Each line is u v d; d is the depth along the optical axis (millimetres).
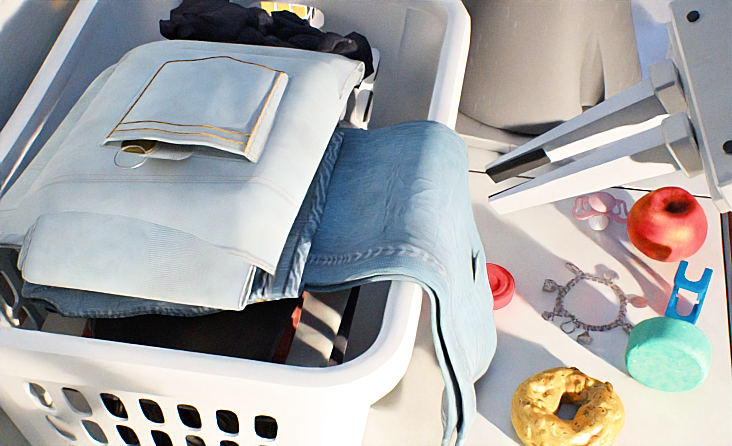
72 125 905
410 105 1115
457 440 910
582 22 1152
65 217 793
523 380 992
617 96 556
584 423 925
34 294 802
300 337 886
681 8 554
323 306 907
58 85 967
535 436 923
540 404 940
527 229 1128
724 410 969
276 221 785
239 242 767
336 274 796
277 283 784
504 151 1208
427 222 814
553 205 1154
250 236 769
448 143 886
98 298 790
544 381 956
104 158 824
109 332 827
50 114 958
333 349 904
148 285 760
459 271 853
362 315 1037
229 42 1013
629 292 1067
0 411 968
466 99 1223
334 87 897
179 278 758
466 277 882
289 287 780
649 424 958
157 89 867
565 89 1186
